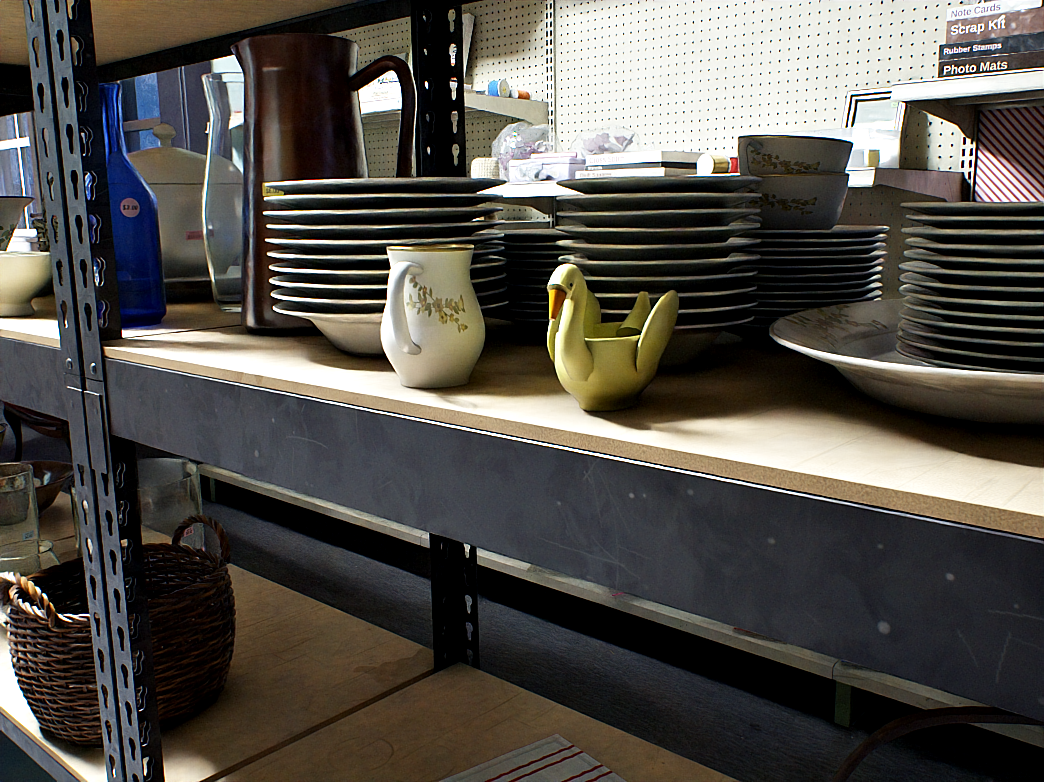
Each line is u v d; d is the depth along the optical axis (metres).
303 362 0.731
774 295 0.737
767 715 2.037
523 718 1.137
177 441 0.776
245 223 0.893
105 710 0.957
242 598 1.507
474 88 3.117
